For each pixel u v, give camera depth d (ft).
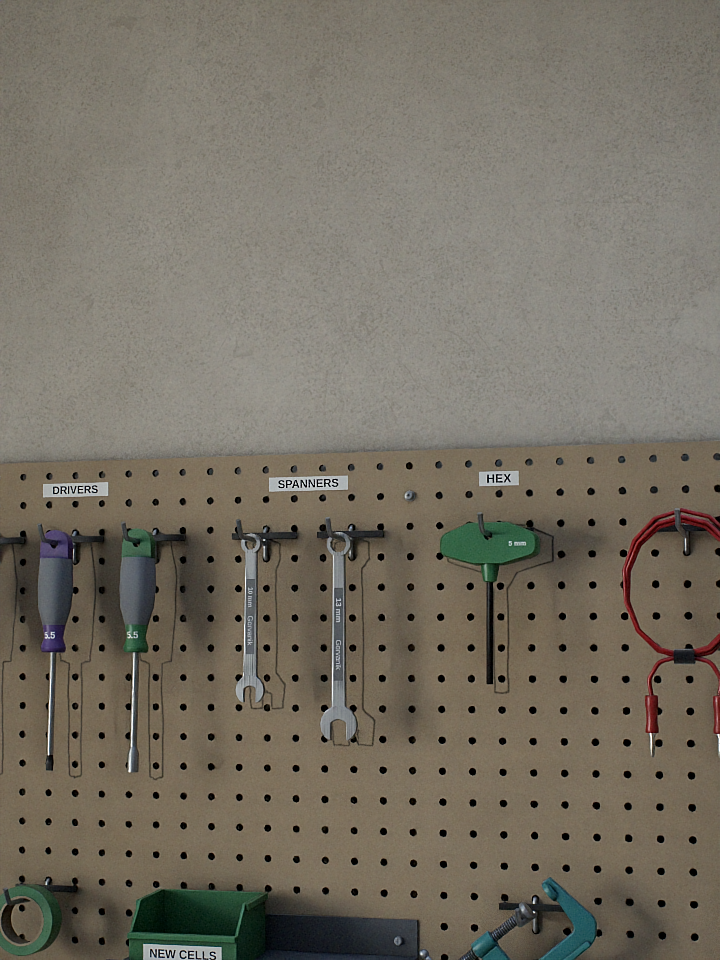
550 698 4.616
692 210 4.669
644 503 4.581
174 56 5.101
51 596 4.820
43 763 4.994
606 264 4.722
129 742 4.927
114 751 4.938
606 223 4.729
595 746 4.577
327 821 4.759
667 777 4.522
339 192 4.939
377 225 4.903
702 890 4.481
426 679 4.709
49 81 5.205
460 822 4.660
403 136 4.898
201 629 4.890
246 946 4.576
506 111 4.823
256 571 4.715
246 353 4.984
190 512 4.920
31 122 5.212
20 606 5.043
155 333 5.063
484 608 4.678
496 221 4.811
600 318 4.718
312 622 4.805
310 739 4.786
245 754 4.833
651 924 4.510
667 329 4.667
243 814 4.824
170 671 4.907
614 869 4.544
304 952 4.736
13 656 5.039
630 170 4.720
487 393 4.789
